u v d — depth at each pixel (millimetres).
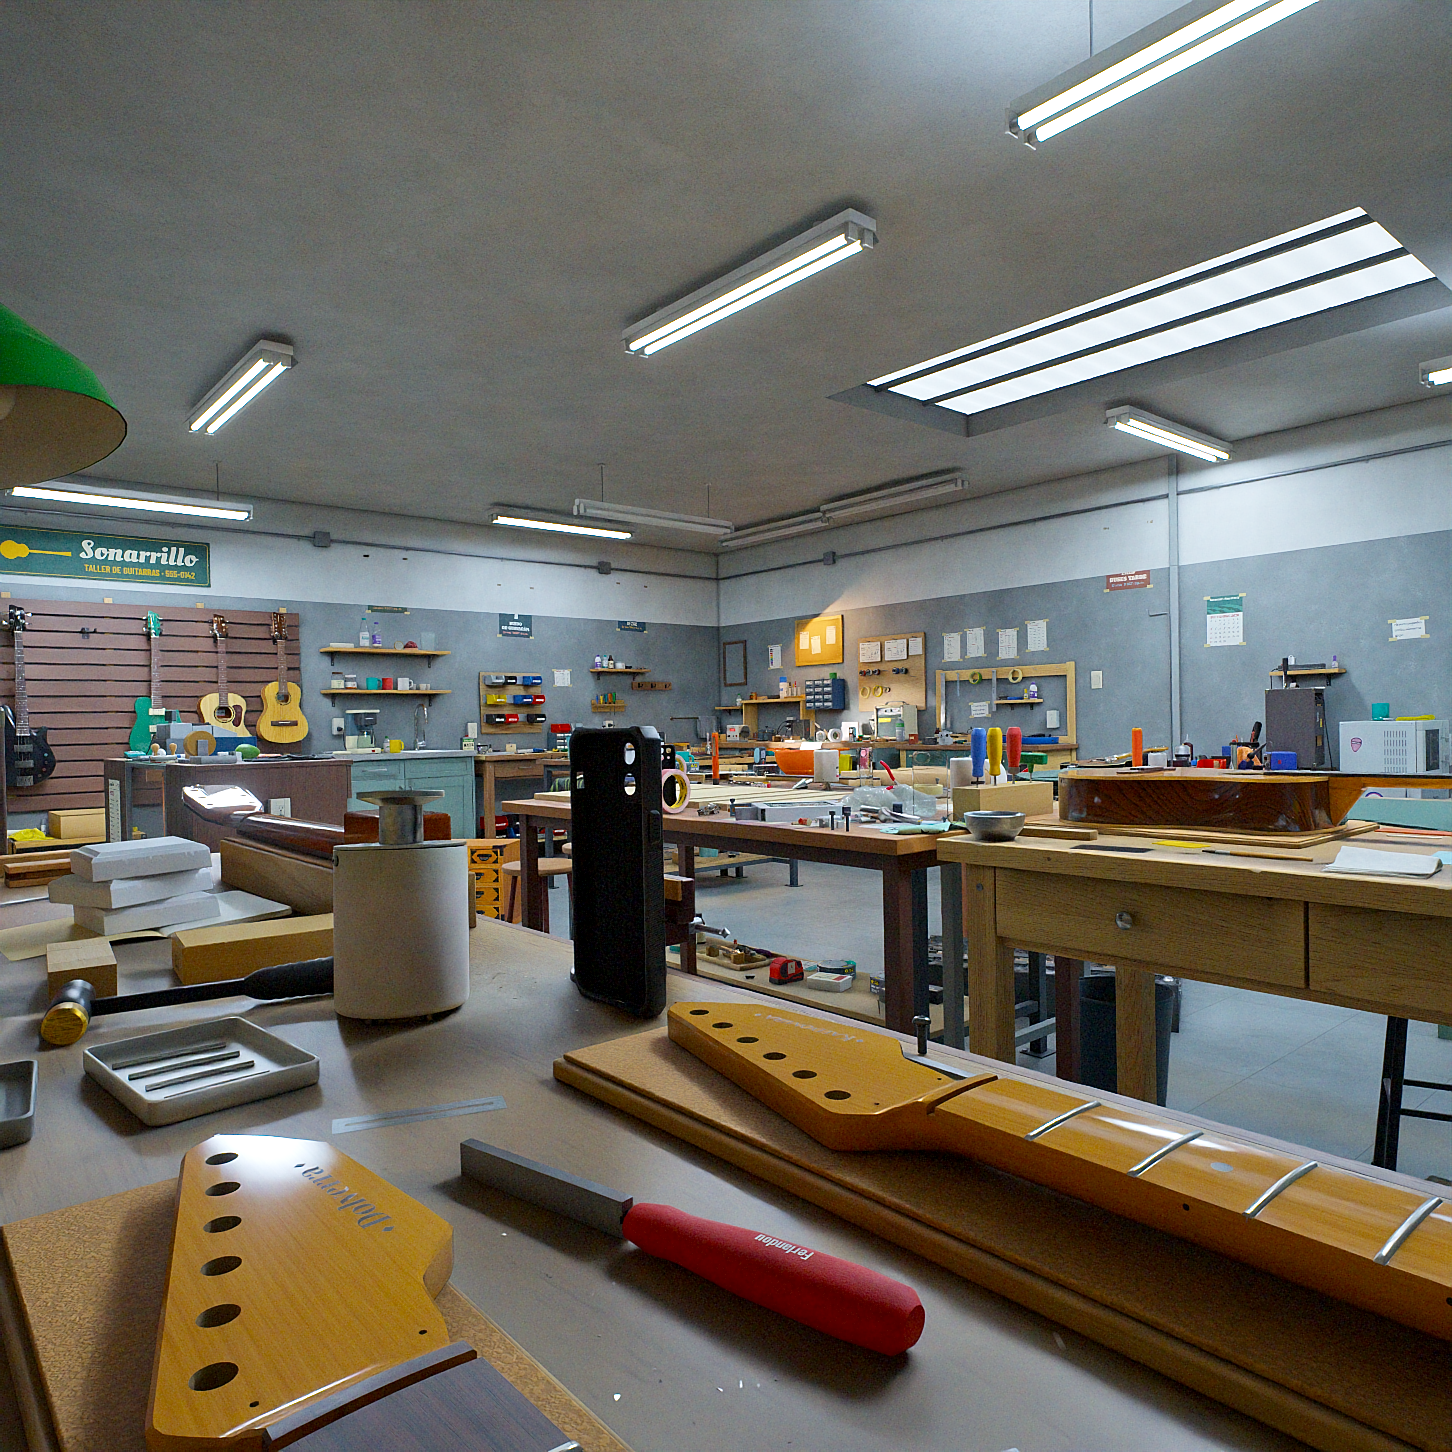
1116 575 6644
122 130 2721
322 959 639
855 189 3099
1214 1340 250
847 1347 270
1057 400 5429
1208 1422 239
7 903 996
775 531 8062
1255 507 5974
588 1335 277
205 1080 476
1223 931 1487
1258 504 5960
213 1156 337
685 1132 403
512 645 8283
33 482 651
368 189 3043
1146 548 6485
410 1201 301
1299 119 2779
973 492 7293
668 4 2286
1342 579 5633
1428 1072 2961
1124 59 2082
